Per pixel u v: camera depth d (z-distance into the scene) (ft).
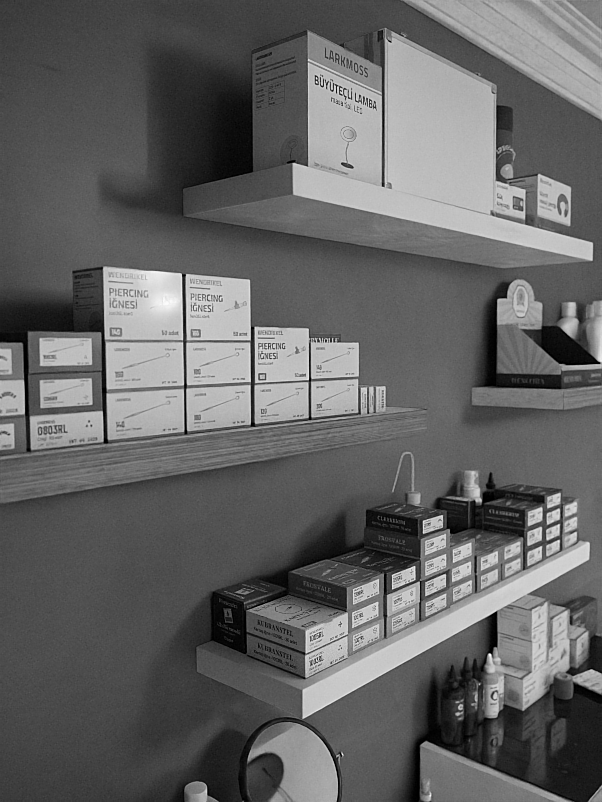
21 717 3.238
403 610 4.156
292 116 3.517
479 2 5.642
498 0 5.806
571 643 6.790
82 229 3.372
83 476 2.550
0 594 3.147
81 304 2.759
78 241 3.359
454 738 5.451
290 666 3.615
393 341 5.212
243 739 4.255
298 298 4.464
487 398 5.958
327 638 3.658
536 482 7.028
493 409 6.341
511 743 5.491
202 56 3.851
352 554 4.391
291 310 4.422
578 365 5.935
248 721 4.280
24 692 3.244
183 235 3.801
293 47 3.492
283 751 3.982
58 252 3.288
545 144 6.906
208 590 4.016
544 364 5.811
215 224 3.958
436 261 5.588
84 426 2.623
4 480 2.341
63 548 3.359
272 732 4.014
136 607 3.669
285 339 3.370
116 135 3.486
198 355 2.996
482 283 6.121
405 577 4.155
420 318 5.455
